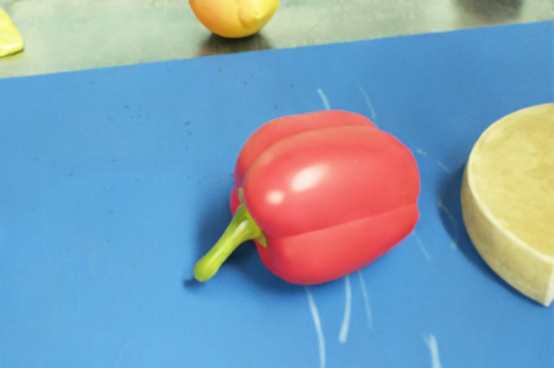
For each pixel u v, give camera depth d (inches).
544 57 22.38
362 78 21.62
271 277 16.79
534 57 22.37
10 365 15.24
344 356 15.45
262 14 22.72
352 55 22.36
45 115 20.41
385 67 21.98
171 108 20.66
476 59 22.28
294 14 25.13
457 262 17.13
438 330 15.89
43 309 16.16
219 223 17.86
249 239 17.53
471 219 17.02
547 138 18.16
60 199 18.33
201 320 16.01
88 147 19.58
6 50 23.37
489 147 17.95
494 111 20.70
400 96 21.09
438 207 18.27
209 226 17.79
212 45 23.92
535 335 15.83
